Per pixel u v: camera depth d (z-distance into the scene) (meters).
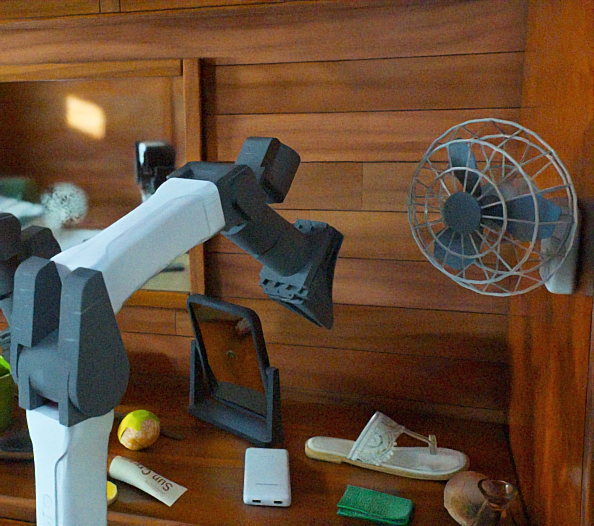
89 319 0.627
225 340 1.357
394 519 1.082
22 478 1.247
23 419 1.450
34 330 0.664
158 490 1.178
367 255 1.383
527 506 1.103
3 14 1.226
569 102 0.868
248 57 1.373
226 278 1.477
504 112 1.265
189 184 0.763
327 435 1.344
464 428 1.356
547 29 1.033
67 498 0.665
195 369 1.436
